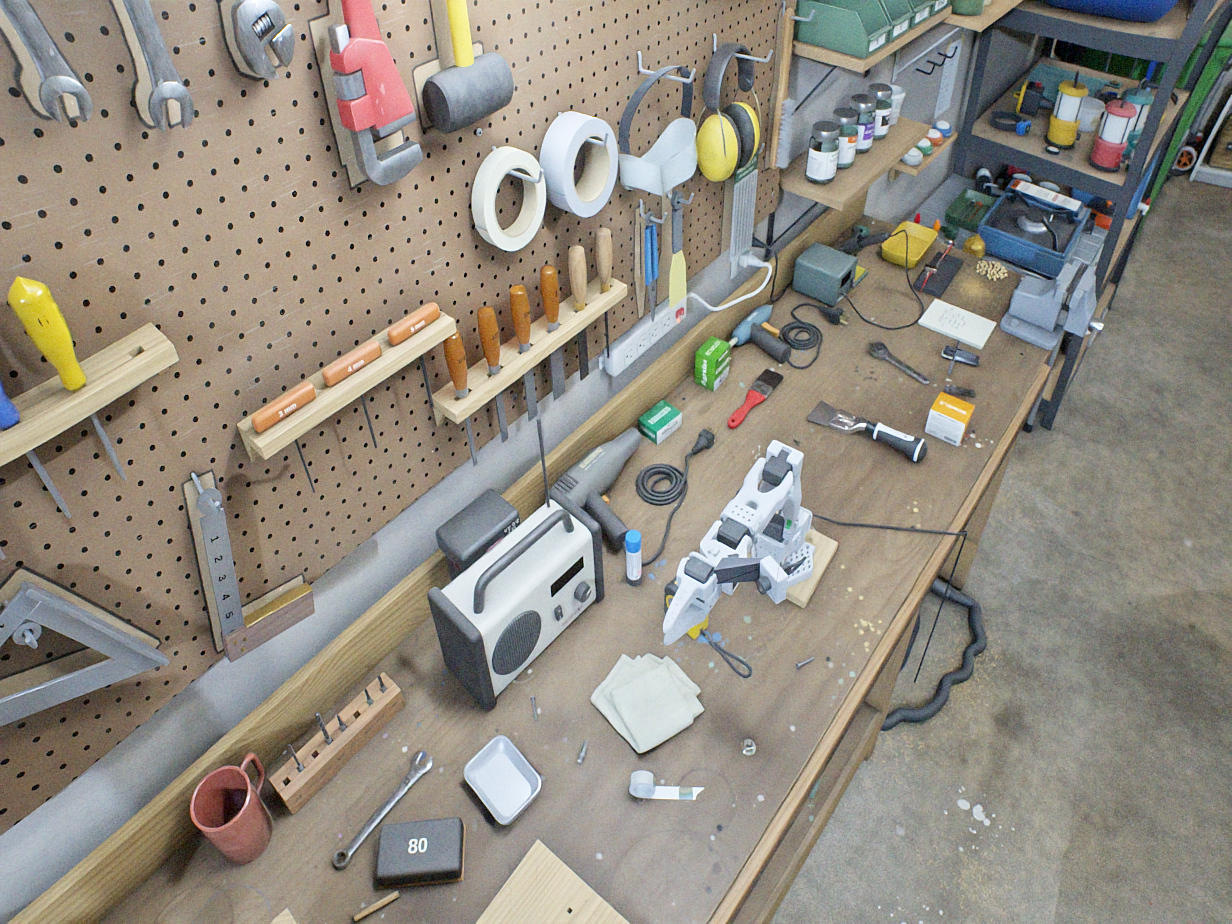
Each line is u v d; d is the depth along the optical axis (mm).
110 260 678
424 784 1056
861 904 1806
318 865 981
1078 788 1969
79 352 684
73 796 891
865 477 1433
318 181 819
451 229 987
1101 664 2218
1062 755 2034
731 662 1174
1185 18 2223
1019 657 2248
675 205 1323
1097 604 2363
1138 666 2206
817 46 1512
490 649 1070
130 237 685
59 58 581
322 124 798
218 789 981
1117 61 3343
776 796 1033
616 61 1116
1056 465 2782
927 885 1828
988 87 2796
